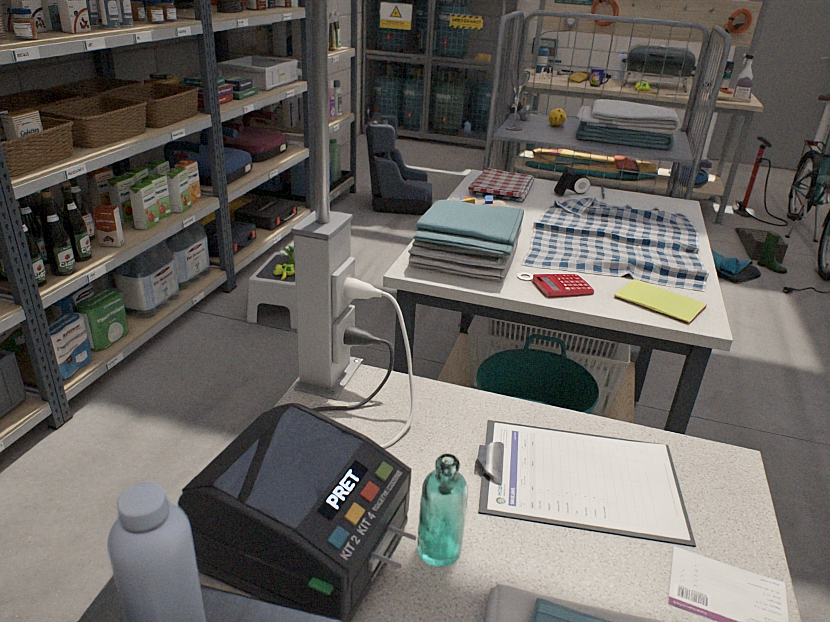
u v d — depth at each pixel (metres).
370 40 6.333
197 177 3.102
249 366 2.862
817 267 4.176
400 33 6.117
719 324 1.542
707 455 1.123
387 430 1.137
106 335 2.669
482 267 1.679
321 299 1.137
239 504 0.762
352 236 4.214
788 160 6.204
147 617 0.584
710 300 1.652
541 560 0.908
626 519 0.979
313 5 0.949
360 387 1.244
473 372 2.418
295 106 4.258
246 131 3.917
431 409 1.196
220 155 3.130
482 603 0.843
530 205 2.215
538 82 4.691
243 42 4.237
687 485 1.055
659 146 2.497
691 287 1.709
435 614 0.825
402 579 0.869
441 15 5.899
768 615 0.848
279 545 0.755
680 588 0.878
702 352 1.546
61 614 1.773
